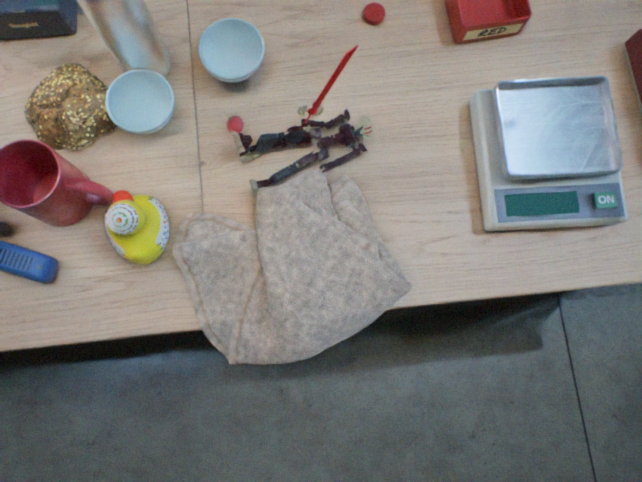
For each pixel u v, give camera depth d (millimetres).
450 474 1332
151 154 666
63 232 647
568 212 618
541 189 624
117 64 689
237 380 1370
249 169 664
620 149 607
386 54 695
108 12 528
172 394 1362
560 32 703
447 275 641
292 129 635
